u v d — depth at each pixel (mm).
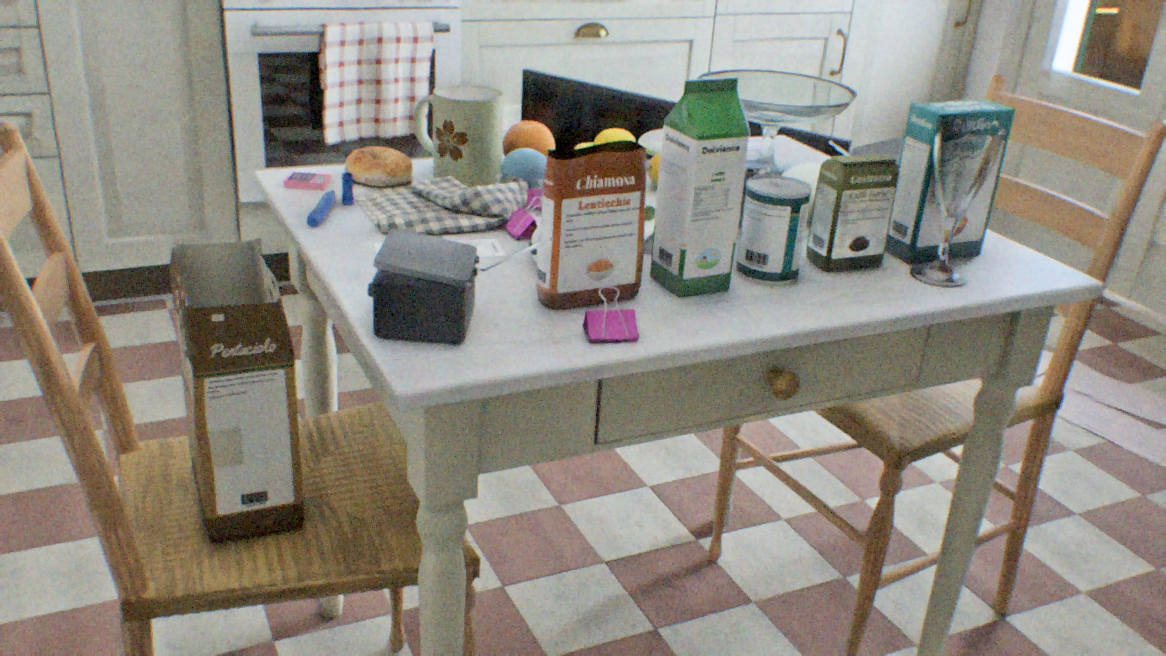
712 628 1887
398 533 1307
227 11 2621
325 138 2775
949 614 1605
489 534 2091
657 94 3276
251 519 1262
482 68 3007
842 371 1289
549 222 1137
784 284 1283
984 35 3666
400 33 2751
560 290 1164
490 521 2129
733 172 1185
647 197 1547
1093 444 2557
